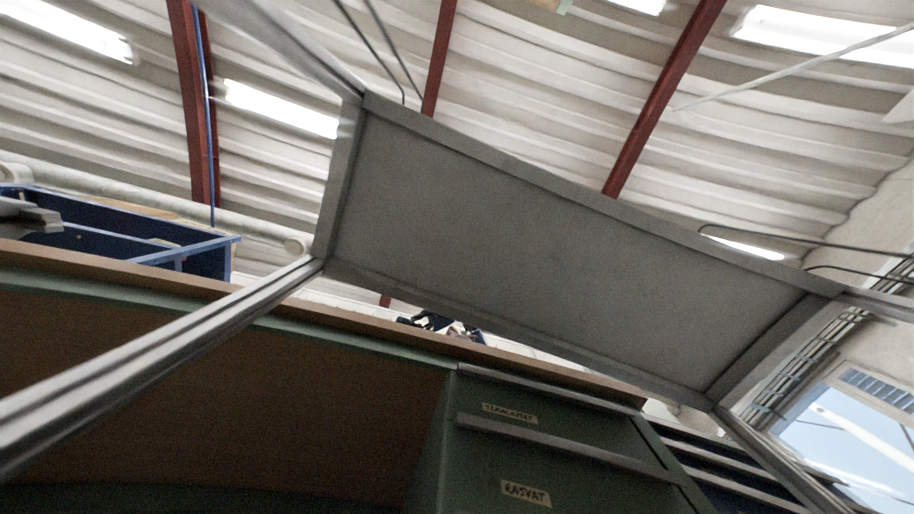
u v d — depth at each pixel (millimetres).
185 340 352
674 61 2828
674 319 743
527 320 748
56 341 752
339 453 898
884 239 3131
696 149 3131
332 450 894
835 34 2646
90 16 2860
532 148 3136
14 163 2749
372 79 2890
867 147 3183
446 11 2556
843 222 3384
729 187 3288
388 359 781
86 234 1448
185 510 875
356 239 673
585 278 705
